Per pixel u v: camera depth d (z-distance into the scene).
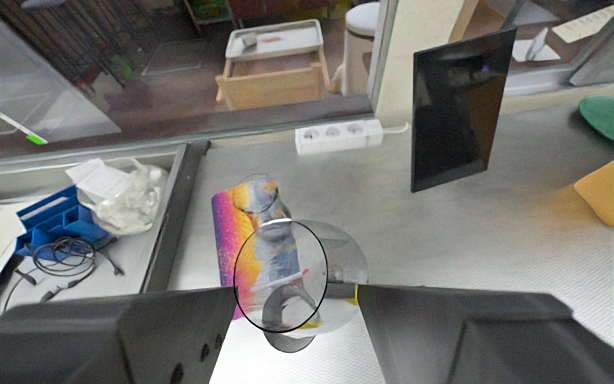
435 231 0.421
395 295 0.082
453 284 0.369
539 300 0.050
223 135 0.615
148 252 0.394
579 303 0.339
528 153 0.496
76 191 0.526
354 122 0.545
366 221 0.445
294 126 0.607
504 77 0.353
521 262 0.378
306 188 0.502
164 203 0.450
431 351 0.059
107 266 0.492
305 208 0.474
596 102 0.548
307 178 0.517
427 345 0.061
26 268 0.507
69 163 0.543
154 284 0.381
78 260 0.507
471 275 0.374
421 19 0.411
